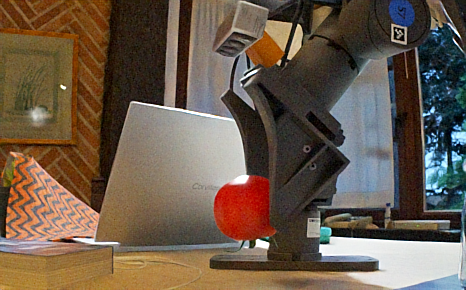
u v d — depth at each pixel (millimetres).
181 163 631
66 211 821
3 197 754
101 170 1940
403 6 282
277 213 334
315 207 483
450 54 18535
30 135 1794
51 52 1861
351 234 1997
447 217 1769
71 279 343
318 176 335
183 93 2233
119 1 1944
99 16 2009
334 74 343
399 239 1753
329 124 337
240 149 682
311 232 478
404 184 1984
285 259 471
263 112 313
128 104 1934
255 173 400
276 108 322
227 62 2330
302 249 472
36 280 308
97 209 1554
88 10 1980
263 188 348
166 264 513
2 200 755
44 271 308
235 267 472
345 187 2224
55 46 1872
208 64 2272
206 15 2294
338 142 340
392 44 282
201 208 698
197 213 698
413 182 1934
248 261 472
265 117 314
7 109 1742
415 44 286
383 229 1847
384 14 280
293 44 556
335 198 2339
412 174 1942
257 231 340
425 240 1635
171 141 602
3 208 756
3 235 762
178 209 671
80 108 1937
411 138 1957
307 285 374
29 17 1818
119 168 576
